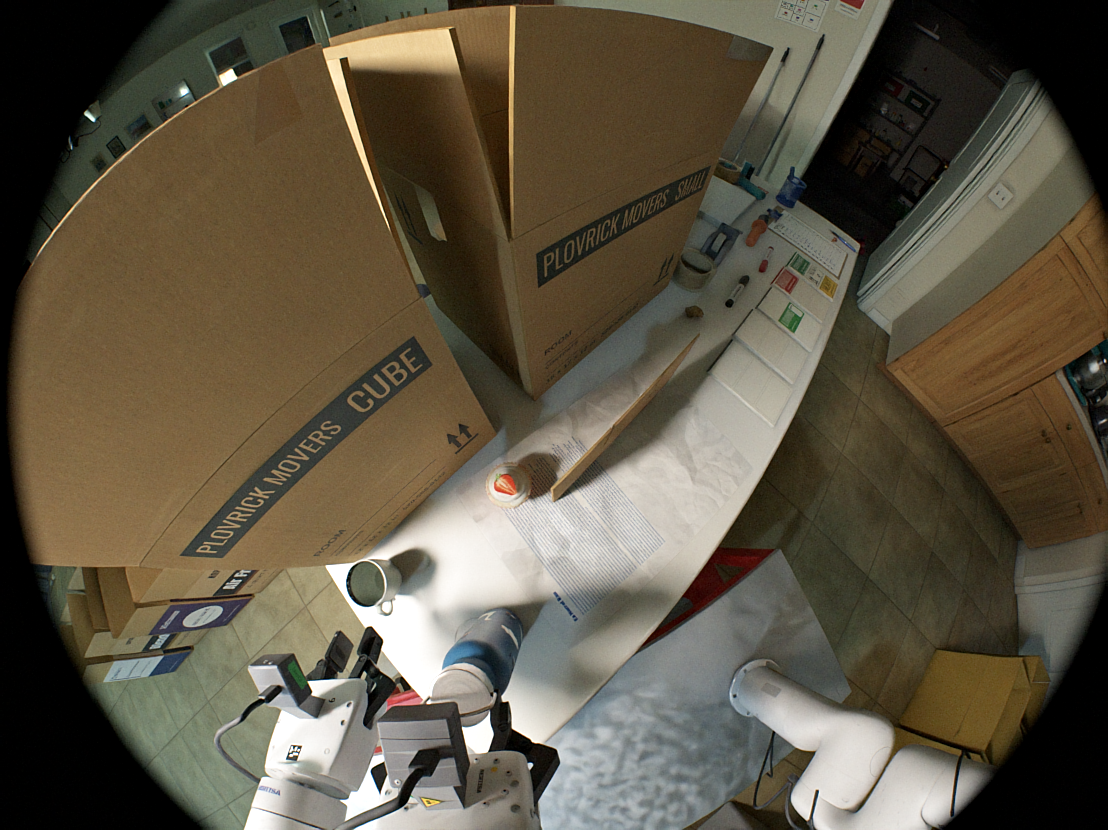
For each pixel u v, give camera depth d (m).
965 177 0.831
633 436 0.501
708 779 0.350
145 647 0.431
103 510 0.066
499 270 0.281
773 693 0.354
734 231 0.702
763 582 0.528
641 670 0.457
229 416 0.126
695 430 0.510
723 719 0.408
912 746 0.131
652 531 0.437
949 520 1.119
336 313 0.151
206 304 0.085
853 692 0.791
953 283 1.077
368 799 0.289
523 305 0.304
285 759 0.110
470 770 0.122
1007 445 0.925
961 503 1.162
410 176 0.270
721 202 0.819
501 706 0.194
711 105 0.255
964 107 1.935
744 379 0.554
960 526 1.099
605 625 0.377
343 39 0.182
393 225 0.152
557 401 0.522
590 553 0.420
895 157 3.540
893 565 1.034
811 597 0.996
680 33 0.146
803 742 0.253
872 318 1.742
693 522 0.444
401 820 0.079
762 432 0.515
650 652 0.472
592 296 0.410
